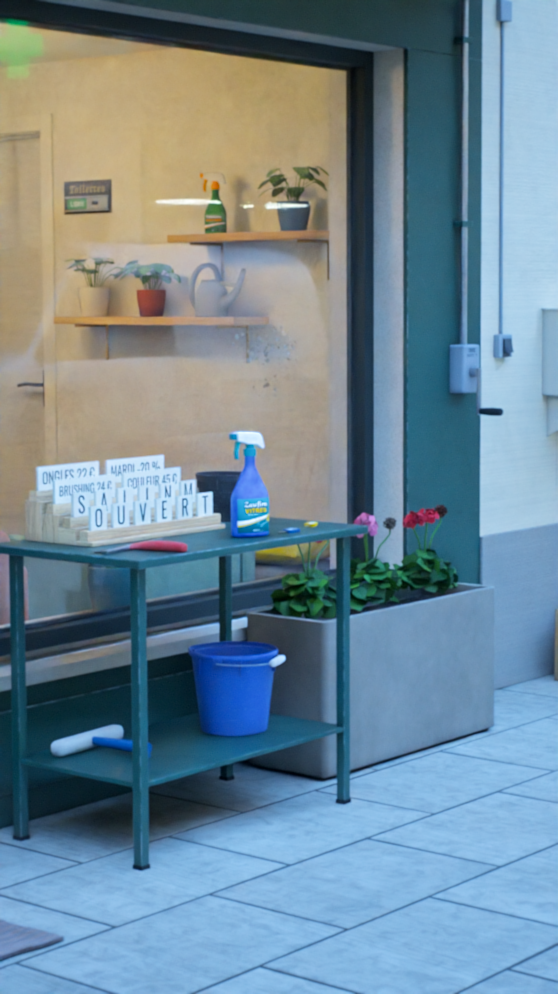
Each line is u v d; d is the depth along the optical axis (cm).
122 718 545.3
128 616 565.9
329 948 418.7
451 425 662.4
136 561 463.8
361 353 646.2
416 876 470.4
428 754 596.3
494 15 669.2
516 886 462.1
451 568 623.8
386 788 554.9
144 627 471.6
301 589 569.5
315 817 524.3
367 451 649.5
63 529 494.2
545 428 709.9
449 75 649.6
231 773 565.1
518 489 698.4
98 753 506.6
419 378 646.5
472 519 675.5
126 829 513.4
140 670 471.4
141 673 471.7
